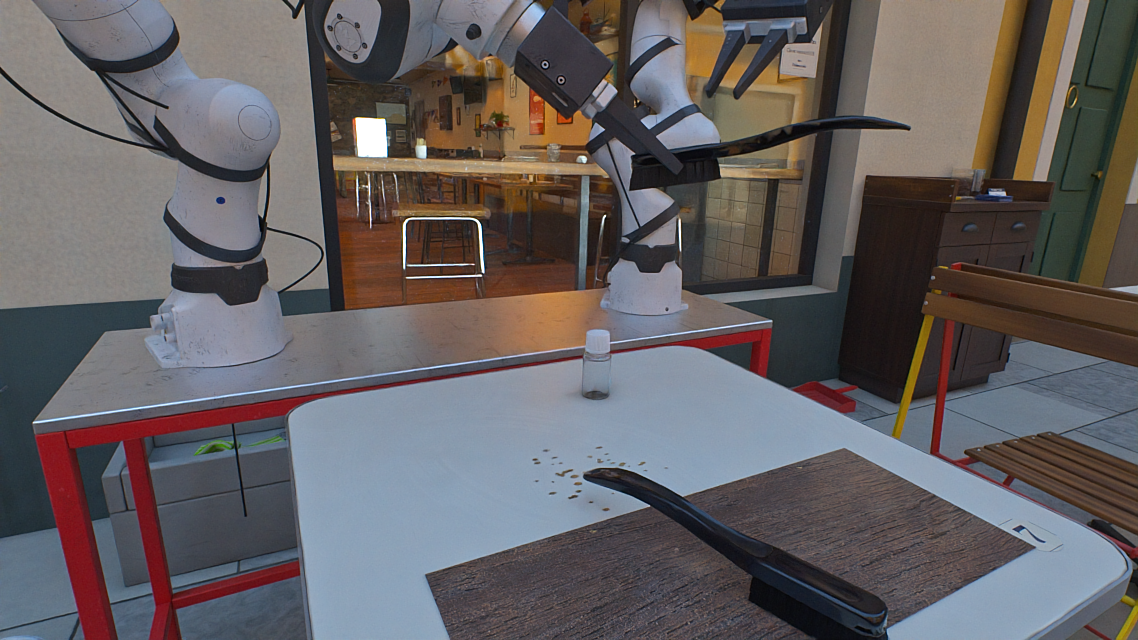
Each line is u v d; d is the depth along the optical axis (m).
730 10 0.651
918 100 2.698
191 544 1.444
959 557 0.460
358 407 0.690
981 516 0.518
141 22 0.687
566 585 0.415
